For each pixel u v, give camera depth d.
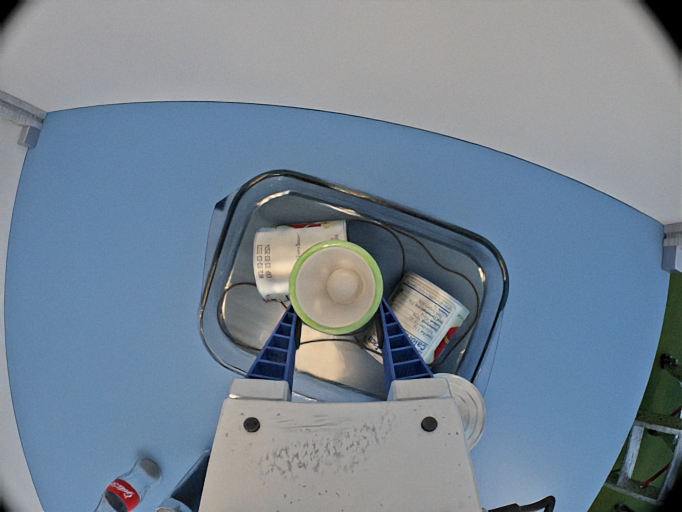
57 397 0.409
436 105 0.297
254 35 0.229
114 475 0.399
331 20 0.198
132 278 0.392
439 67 0.230
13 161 0.389
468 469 0.085
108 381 0.397
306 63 0.269
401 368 0.144
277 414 0.107
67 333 0.404
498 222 0.357
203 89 0.348
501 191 0.357
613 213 0.341
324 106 0.360
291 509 0.077
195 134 0.386
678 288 0.993
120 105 0.398
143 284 0.390
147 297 0.390
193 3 0.181
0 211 0.385
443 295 0.280
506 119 0.277
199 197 0.384
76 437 0.406
